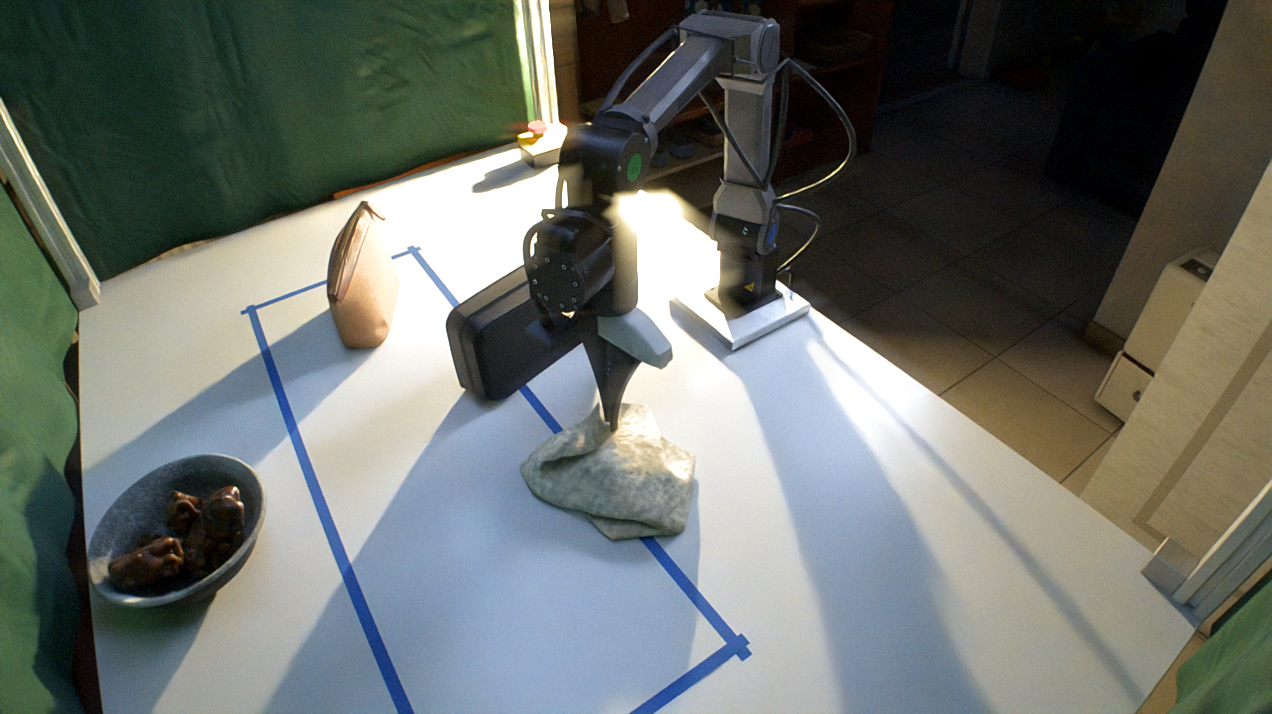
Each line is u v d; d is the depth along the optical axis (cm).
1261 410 110.0
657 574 71.3
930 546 72.7
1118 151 246.2
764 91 78.9
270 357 98.8
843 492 78.6
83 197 107.5
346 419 89.1
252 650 64.9
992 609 66.7
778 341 98.8
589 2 194.5
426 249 119.6
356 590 70.2
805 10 279.9
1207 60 151.1
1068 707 58.6
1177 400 123.2
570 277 55.4
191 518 70.8
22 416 76.1
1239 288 106.3
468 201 132.1
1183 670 58.8
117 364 98.5
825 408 88.7
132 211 114.7
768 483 79.9
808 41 274.5
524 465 81.0
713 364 95.5
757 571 71.3
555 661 64.4
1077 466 173.2
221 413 90.2
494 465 82.9
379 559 73.1
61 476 79.7
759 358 96.2
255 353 99.6
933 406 88.3
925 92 370.4
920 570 70.5
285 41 115.8
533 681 62.9
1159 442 129.4
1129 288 192.2
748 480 80.3
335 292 88.3
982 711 59.1
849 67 299.9
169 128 111.0
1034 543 72.2
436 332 102.2
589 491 75.7
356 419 89.0
